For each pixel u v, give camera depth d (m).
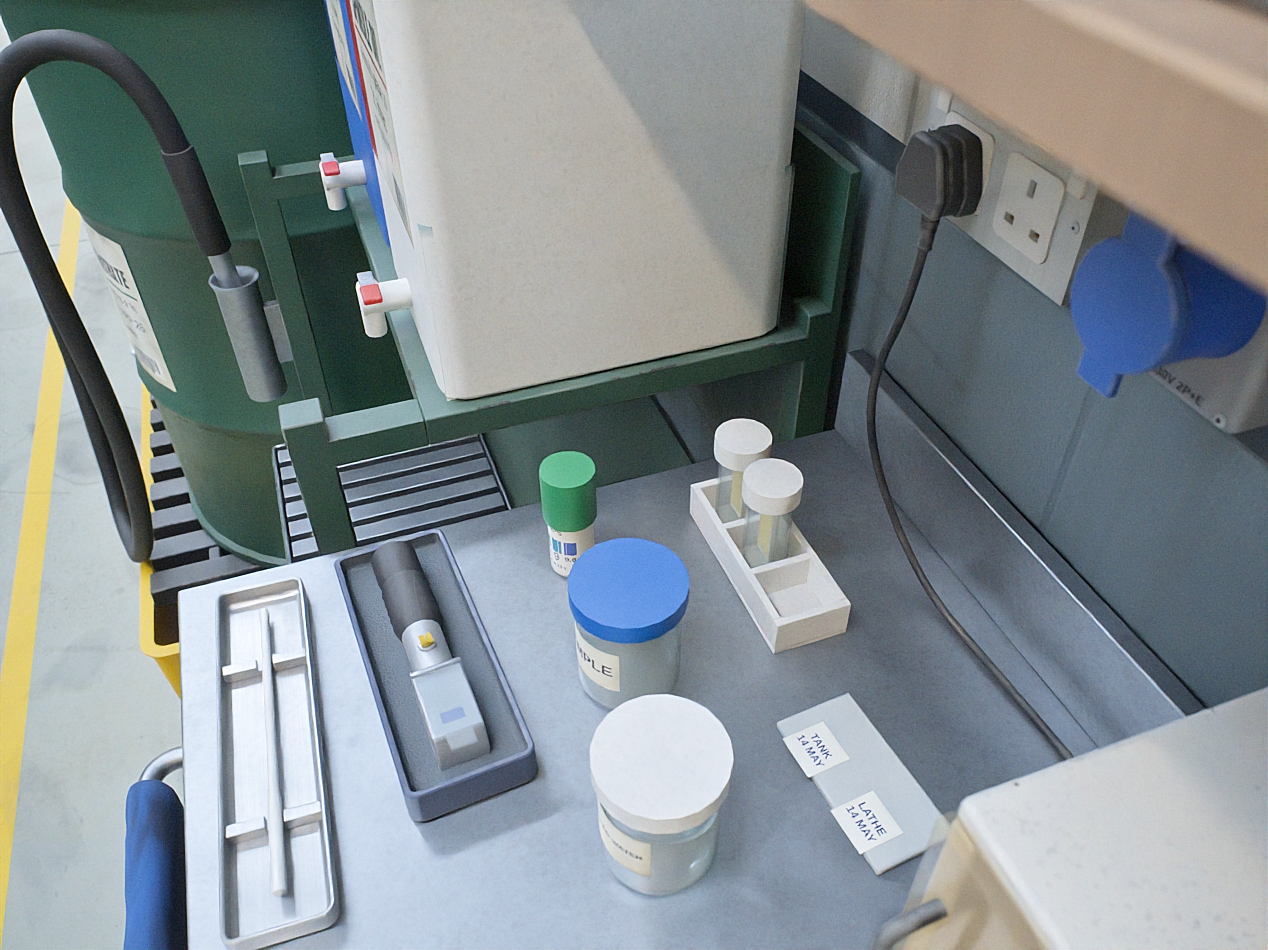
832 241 0.796
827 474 0.823
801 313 0.832
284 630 0.698
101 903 1.474
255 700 0.654
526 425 1.355
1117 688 0.596
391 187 0.752
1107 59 0.142
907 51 0.185
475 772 0.583
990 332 0.669
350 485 1.240
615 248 0.727
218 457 1.464
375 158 0.833
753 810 0.596
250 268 1.161
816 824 0.589
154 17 1.037
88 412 1.621
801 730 0.631
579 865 0.571
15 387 2.440
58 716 1.721
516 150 0.654
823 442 0.854
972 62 0.169
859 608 0.714
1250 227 0.126
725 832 0.586
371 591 0.708
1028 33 0.155
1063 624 0.631
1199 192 0.132
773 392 1.030
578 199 0.692
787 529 0.739
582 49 0.628
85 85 1.106
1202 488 0.530
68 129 1.172
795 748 0.620
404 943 0.539
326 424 0.748
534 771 0.607
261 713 0.647
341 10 0.813
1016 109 0.161
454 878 0.566
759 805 0.599
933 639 0.693
